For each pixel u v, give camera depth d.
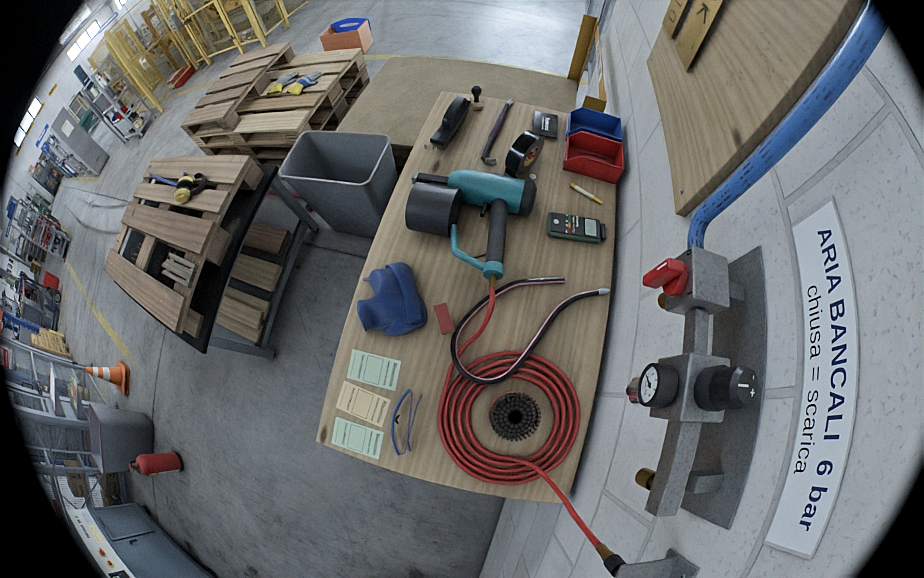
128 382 1.313
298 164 1.279
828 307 0.140
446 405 0.634
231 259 1.030
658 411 0.262
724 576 0.119
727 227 0.330
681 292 0.282
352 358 0.671
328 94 1.468
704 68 0.341
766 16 0.149
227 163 1.016
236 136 1.401
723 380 0.193
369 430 0.620
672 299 0.300
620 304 0.694
